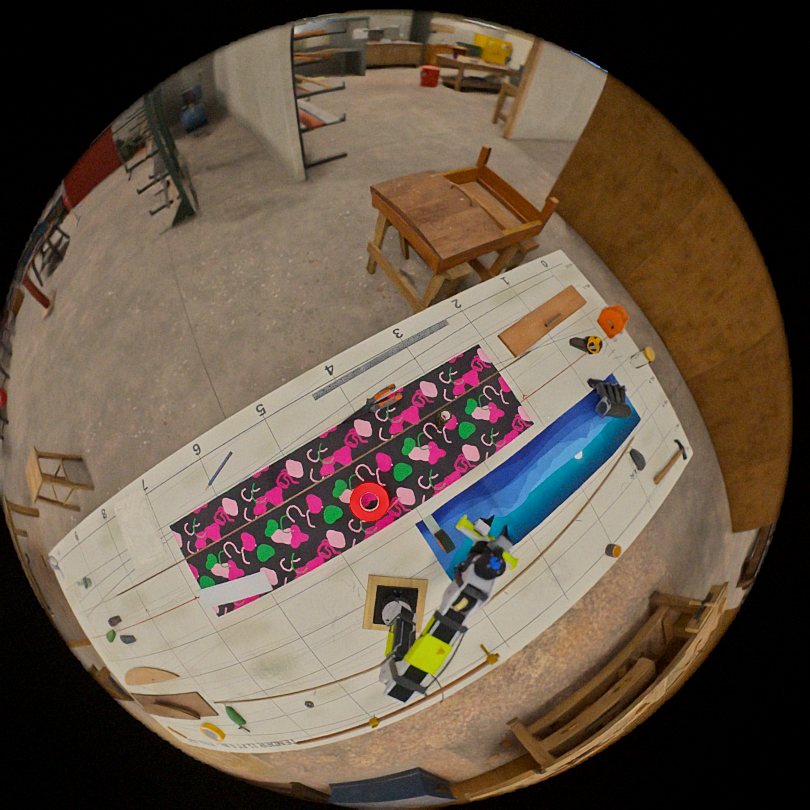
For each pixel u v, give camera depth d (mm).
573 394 1165
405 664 495
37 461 1056
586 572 977
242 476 998
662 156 1095
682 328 1985
